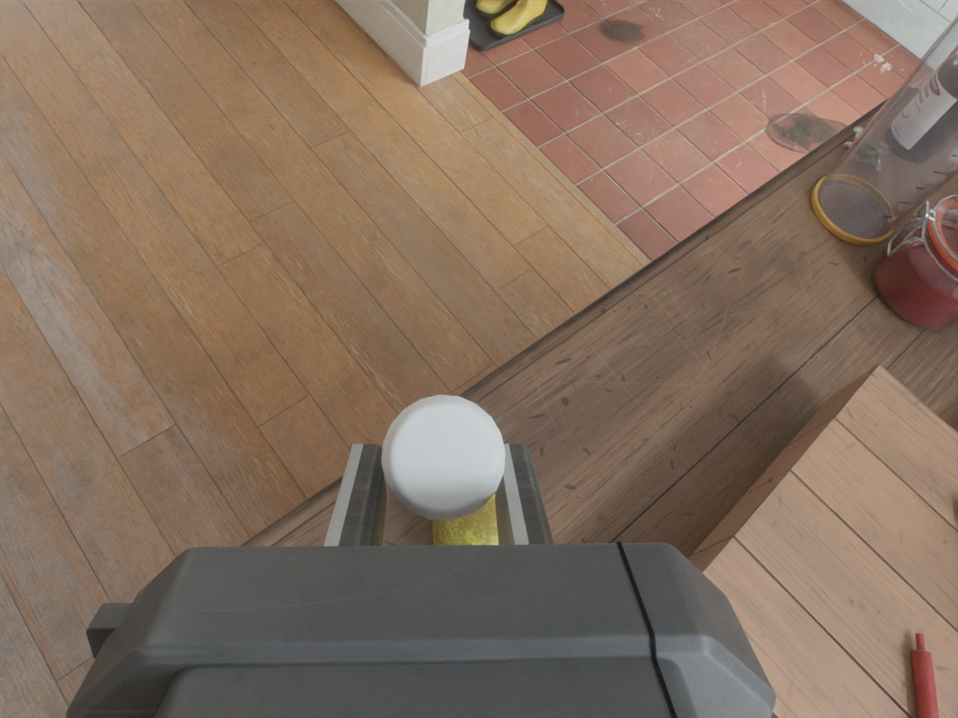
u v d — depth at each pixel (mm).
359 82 1796
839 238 586
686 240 562
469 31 1777
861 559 367
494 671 102
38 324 1338
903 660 344
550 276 1587
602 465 451
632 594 114
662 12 2156
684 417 478
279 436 1306
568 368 482
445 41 1744
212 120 1655
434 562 120
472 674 102
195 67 1730
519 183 1710
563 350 489
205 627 105
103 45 1718
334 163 1649
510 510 154
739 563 355
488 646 104
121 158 1559
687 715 97
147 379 1323
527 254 1607
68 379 1294
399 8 1734
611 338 500
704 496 452
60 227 1449
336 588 113
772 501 375
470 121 1788
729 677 108
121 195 1511
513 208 1668
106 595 1130
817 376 513
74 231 1449
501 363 1458
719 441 473
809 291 552
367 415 1355
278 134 1666
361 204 1602
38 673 1063
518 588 115
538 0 1943
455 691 99
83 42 1713
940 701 337
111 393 1295
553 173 1745
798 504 377
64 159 1534
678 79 2006
